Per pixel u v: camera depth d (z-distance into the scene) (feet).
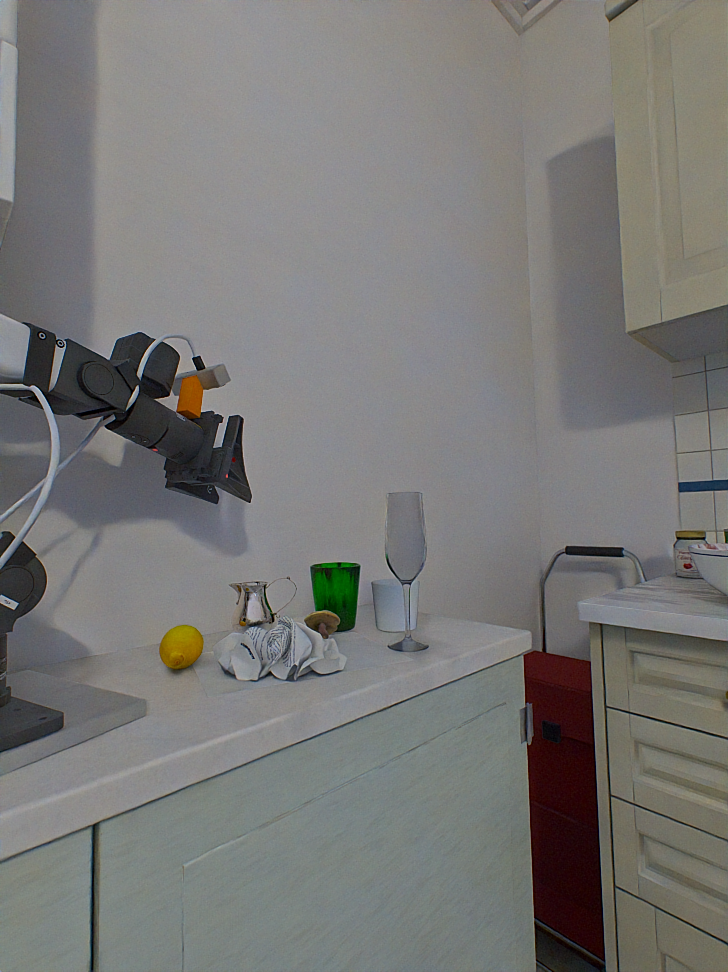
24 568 1.405
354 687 1.709
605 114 4.657
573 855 3.525
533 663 4.169
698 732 2.378
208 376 2.092
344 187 3.437
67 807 1.084
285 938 1.452
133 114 2.469
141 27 2.523
